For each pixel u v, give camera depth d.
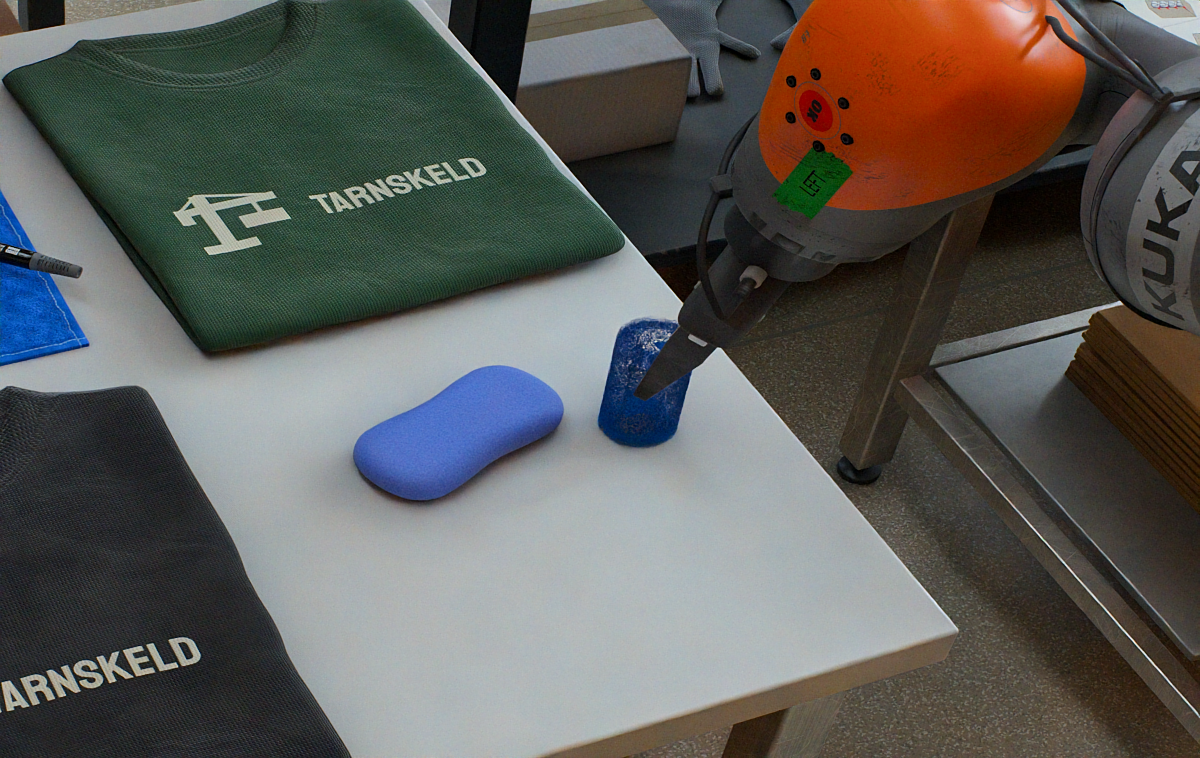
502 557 1.346
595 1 2.528
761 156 1.169
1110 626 2.136
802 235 1.183
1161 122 0.974
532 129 1.630
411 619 1.306
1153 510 2.219
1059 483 2.232
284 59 1.639
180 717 1.224
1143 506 2.222
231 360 1.438
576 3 2.522
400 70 1.642
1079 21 1.055
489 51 2.092
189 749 1.207
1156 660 2.099
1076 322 2.419
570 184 1.561
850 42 1.073
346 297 1.460
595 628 1.316
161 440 1.357
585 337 1.485
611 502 1.386
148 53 1.636
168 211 1.506
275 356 1.444
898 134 1.078
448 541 1.351
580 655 1.301
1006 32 1.058
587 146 2.521
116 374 1.419
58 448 1.355
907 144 1.081
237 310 1.442
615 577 1.344
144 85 1.604
